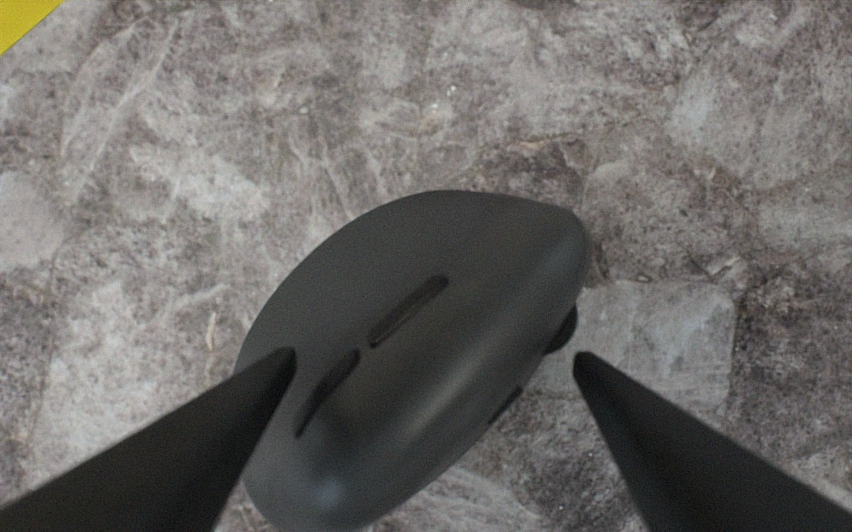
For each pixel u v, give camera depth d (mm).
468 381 78
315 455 84
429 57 141
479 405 79
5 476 141
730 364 153
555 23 142
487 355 79
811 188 151
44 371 140
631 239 149
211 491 66
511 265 87
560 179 146
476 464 150
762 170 150
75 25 134
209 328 142
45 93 135
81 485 58
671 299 151
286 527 98
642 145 147
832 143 151
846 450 158
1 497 142
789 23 147
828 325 155
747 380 154
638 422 74
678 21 145
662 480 63
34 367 140
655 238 149
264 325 133
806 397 156
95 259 139
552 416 151
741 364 154
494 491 151
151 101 137
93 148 137
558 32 143
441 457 80
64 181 137
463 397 78
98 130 136
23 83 134
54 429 141
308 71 139
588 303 149
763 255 152
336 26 138
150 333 141
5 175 136
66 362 140
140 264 140
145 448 66
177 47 136
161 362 142
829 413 157
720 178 149
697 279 151
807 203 151
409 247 120
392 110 141
